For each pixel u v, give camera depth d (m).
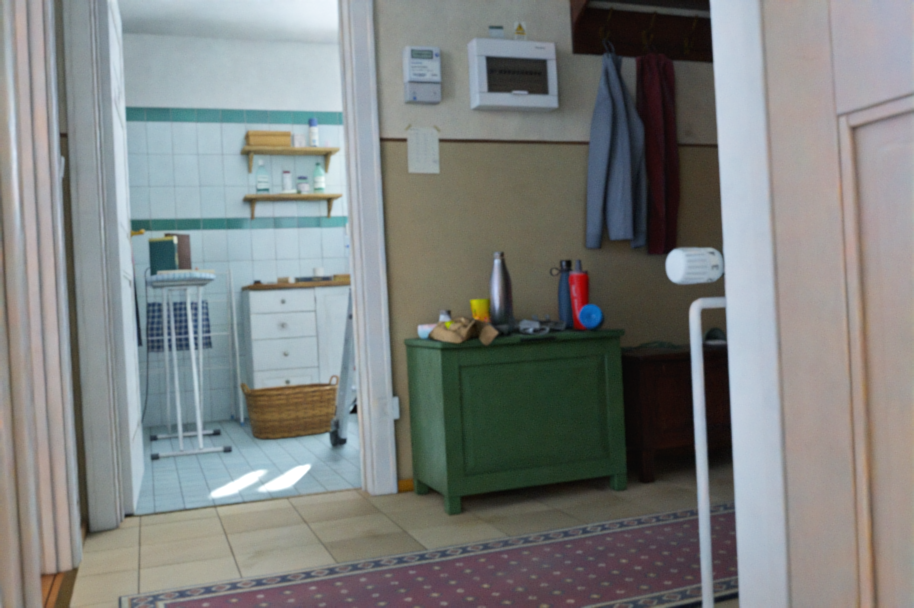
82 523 2.675
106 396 2.756
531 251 3.310
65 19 2.719
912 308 0.813
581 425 2.900
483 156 3.245
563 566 2.138
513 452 2.811
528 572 2.106
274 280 5.573
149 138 5.312
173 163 5.363
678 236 3.545
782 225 0.976
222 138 5.467
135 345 3.645
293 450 4.152
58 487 2.318
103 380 2.753
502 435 2.798
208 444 4.473
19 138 2.293
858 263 0.879
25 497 0.757
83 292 2.735
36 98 2.309
